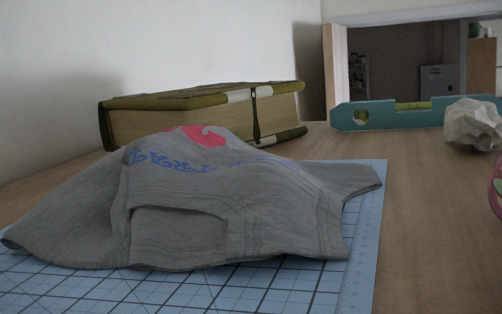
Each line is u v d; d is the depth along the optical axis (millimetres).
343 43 2679
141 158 378
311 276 279
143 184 353
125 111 653
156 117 608
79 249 337
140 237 313
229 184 344
